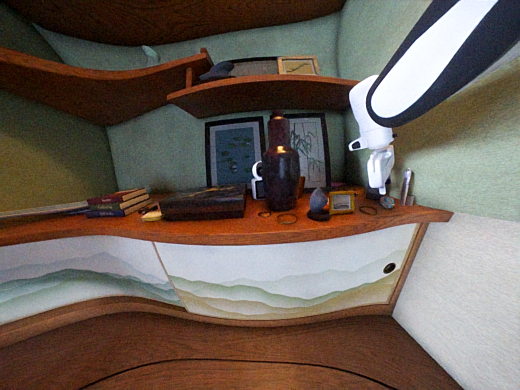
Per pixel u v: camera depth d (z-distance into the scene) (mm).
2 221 476
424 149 295
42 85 471
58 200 572
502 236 238
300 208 410
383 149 310
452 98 266
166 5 495
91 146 674
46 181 557
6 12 611
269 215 371
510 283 245
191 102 502
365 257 331
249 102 590
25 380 400
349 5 512
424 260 310
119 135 754
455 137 259
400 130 347
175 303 455
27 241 336
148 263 399
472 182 247
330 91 462
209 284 372
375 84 171
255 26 564
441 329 316
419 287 326
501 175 233
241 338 383
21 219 477
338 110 681
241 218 371
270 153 365
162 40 589
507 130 231
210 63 431
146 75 400
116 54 631
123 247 392
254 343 365
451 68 129
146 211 449
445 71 130
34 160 547
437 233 285
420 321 341
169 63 386
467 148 250
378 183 271
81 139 642
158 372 328
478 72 130
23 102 562
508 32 121
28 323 477
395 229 307
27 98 550
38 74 434
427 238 300
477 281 262
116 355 372
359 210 344
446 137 267
